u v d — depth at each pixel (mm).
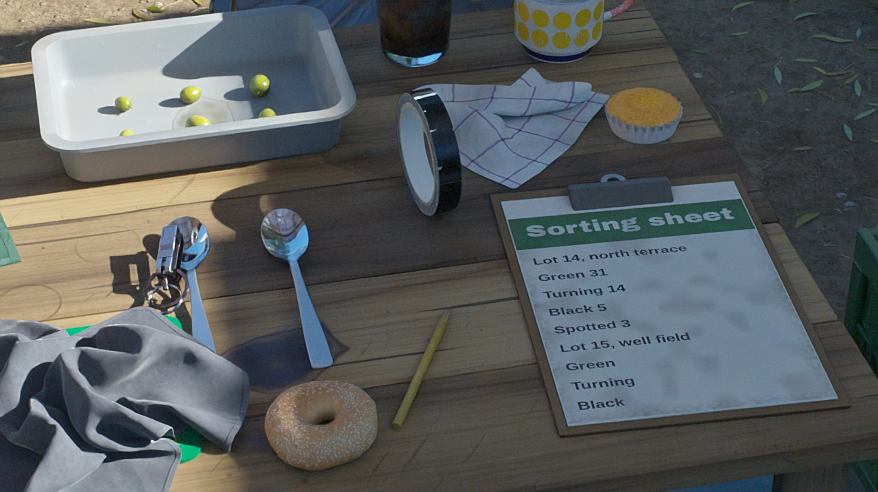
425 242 1613
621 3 1949
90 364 1428
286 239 1610
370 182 1687
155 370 1450
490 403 1443
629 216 1633
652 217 1632
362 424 1388
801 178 3223
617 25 1912
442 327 1508
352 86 1724
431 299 1549
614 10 1880
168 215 1648
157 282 1570
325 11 2207
